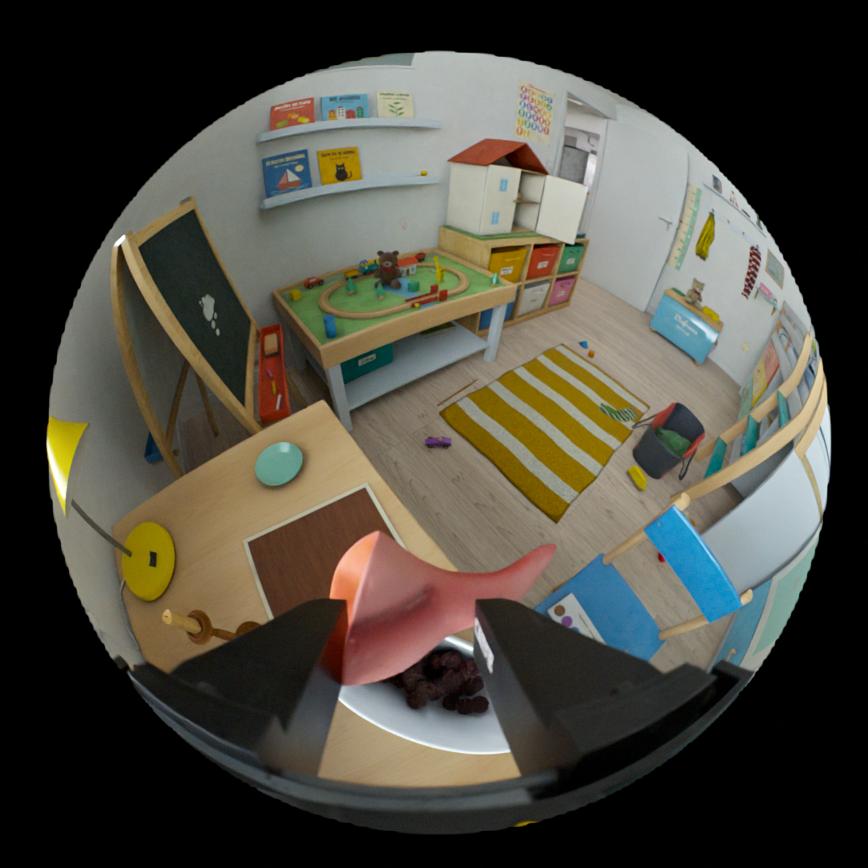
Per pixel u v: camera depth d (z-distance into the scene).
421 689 0.258
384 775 0.227
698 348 1.986
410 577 0.090
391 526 0.454
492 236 1.462
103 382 0.533
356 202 1.212
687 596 0.938
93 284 0.371
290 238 1.149
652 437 1.225
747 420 0.987
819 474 0.396
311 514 0.454
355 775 0.221
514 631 0.082
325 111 0.695
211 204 0.771
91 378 0.445
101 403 0.503
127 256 0.265
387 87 0.719
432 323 1.217
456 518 1.149
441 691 0.268
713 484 0.988
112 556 0.349
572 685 0.052
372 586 0.079
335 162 0.963
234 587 0.369
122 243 0.229
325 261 1.354
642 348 2.079
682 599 0.933
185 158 0.444
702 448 1.327
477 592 0.111
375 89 0.706
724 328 1.958
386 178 1.113
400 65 0.560
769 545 0.715
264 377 0.900
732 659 0.535
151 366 0.556
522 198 1.534
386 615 0.083
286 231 1.111
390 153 1.088
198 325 0.568
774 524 0.685
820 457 0.386
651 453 1.259
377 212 1.321
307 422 0.572
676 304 1.973
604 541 1.109
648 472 1.309
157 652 0.262
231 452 0.516
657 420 1.351
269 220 1.018
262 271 1.174
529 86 0.917
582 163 4.137
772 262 1.001
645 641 0.566
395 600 0.083
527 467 1.305
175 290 0.470
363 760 0.241
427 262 1.551
